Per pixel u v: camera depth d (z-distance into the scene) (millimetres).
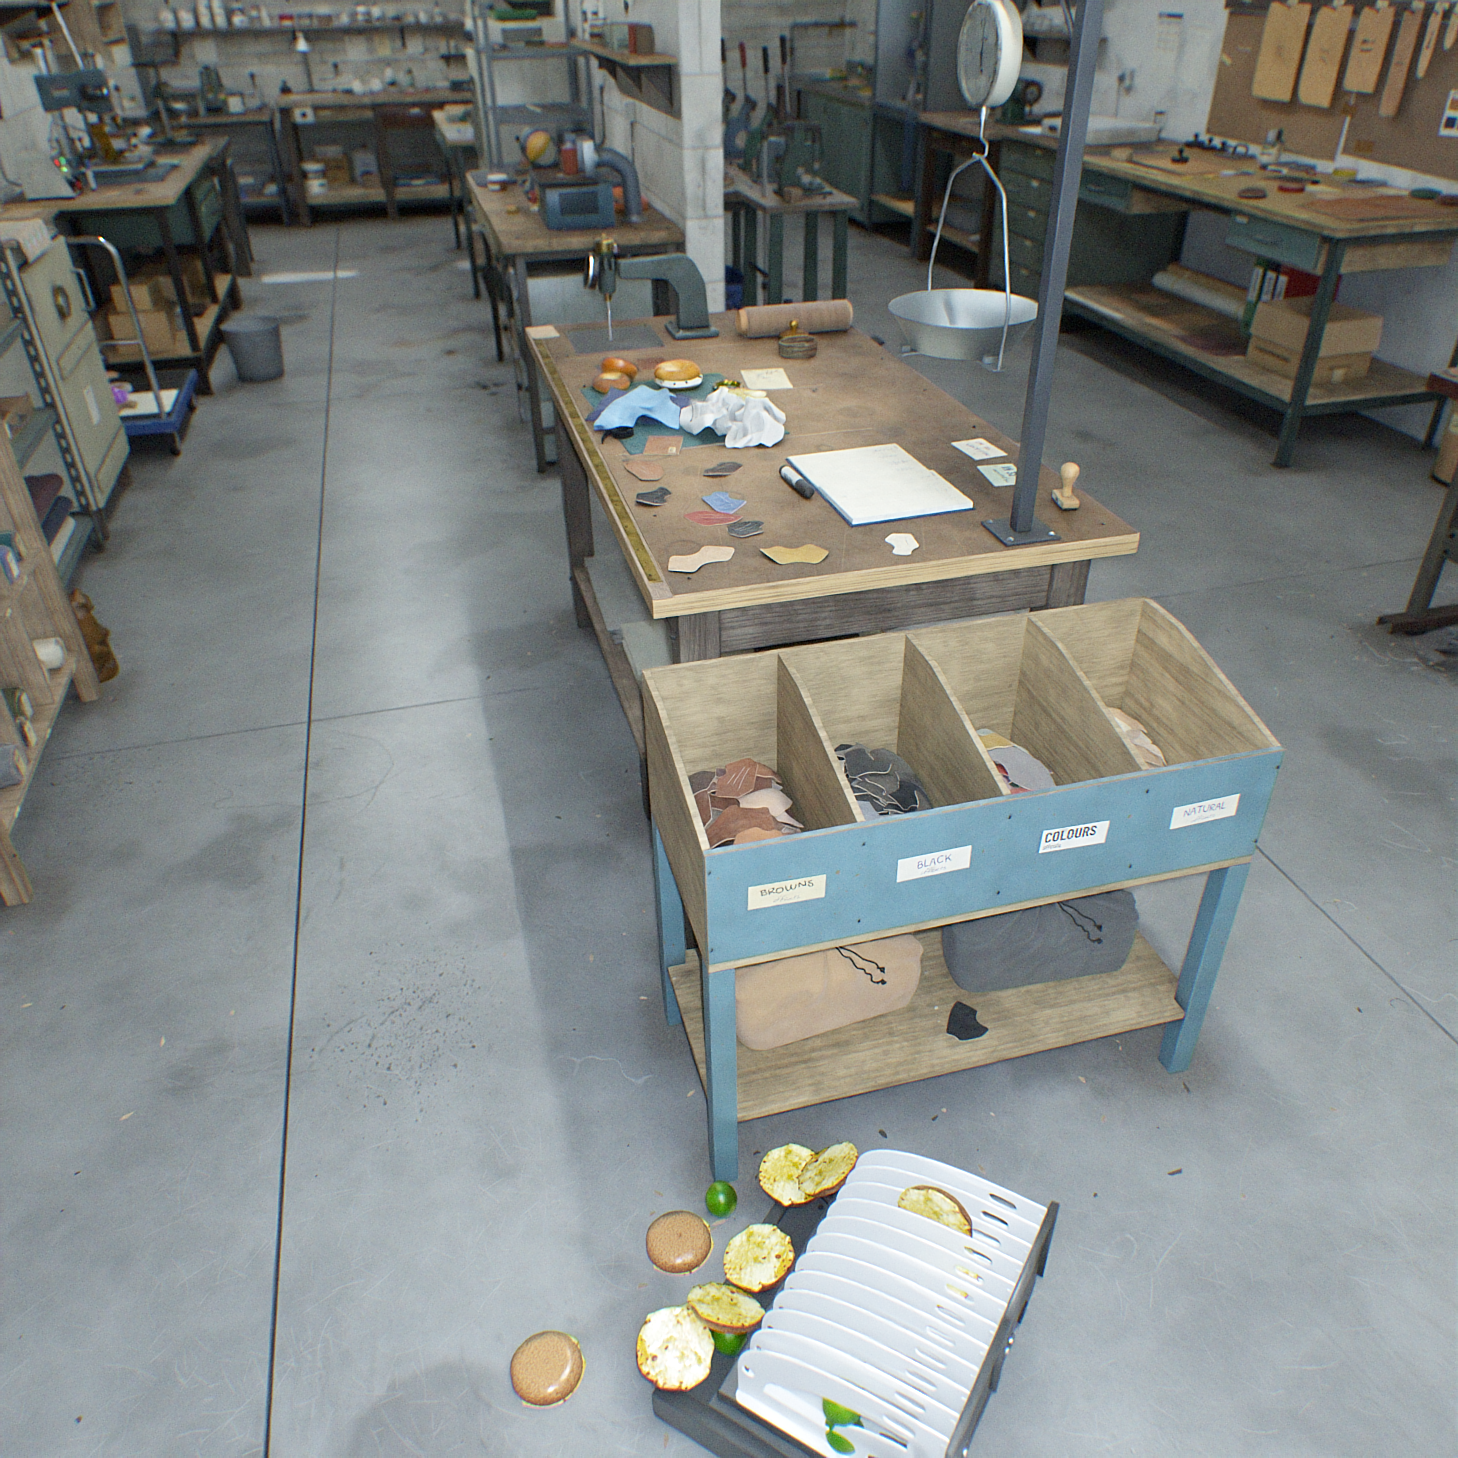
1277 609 3556
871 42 9331
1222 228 5719
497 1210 1877
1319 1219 1845
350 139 9321
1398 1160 1933
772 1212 1781
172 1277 1789
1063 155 1645
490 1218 1866
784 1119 2017
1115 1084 2071
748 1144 1976
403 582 3789
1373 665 3270
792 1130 1998
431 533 4112
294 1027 2207
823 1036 1970
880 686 1932
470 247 6804
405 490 4451
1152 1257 1795
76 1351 1695
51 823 2744
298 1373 1664
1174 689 1933
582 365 2819
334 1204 1890
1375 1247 1804
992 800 1612
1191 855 1779
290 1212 1879
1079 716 1818
